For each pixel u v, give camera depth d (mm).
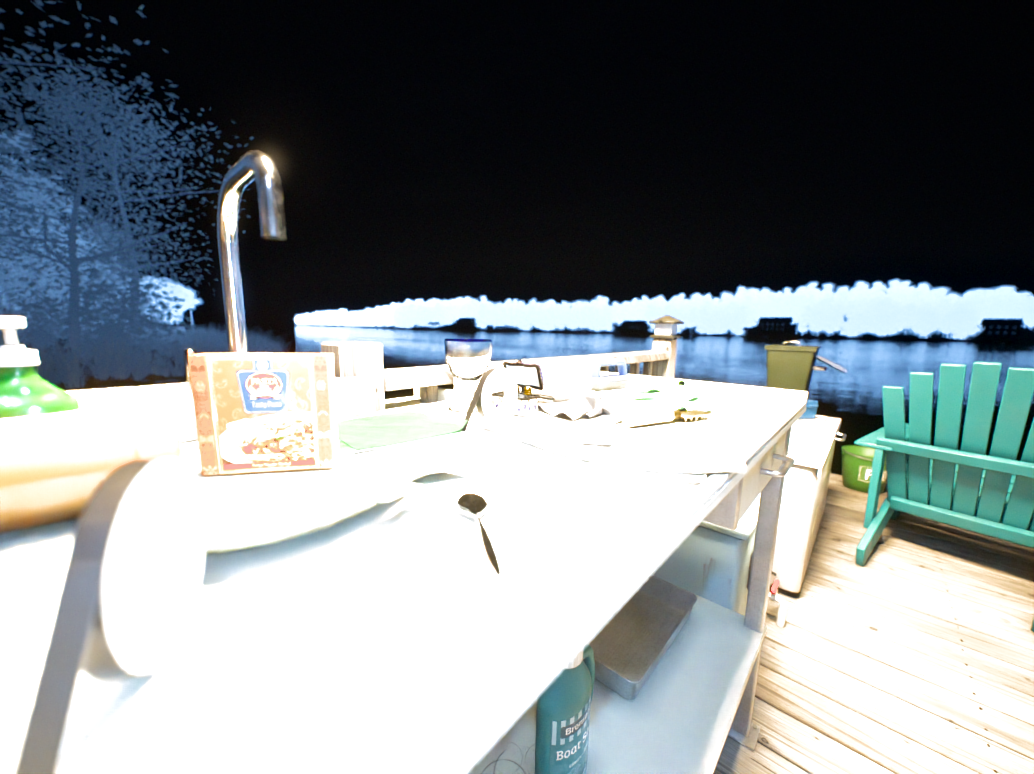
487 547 280
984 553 1985
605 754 707
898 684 1229
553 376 1154
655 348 1939
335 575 262
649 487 420
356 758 152
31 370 395
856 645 1380
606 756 704
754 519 1217
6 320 378
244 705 172
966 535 2161
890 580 1752
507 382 693
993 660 1328
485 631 216
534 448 536
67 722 137
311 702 174
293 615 225
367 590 248
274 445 434
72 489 297
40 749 133
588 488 414
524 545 303
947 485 1798
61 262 11357
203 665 191
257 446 430
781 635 1419
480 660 197
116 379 10760
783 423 702
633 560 272
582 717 617
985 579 1773
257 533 257
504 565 277
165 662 193
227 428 420
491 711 173
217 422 417
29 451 285
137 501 174
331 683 183
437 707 173
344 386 697
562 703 595
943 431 1711
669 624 1022
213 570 265
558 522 340
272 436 432
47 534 305
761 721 1103
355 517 342
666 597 1097
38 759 132
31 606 228
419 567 273
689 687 844
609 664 896
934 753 1028
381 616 226
